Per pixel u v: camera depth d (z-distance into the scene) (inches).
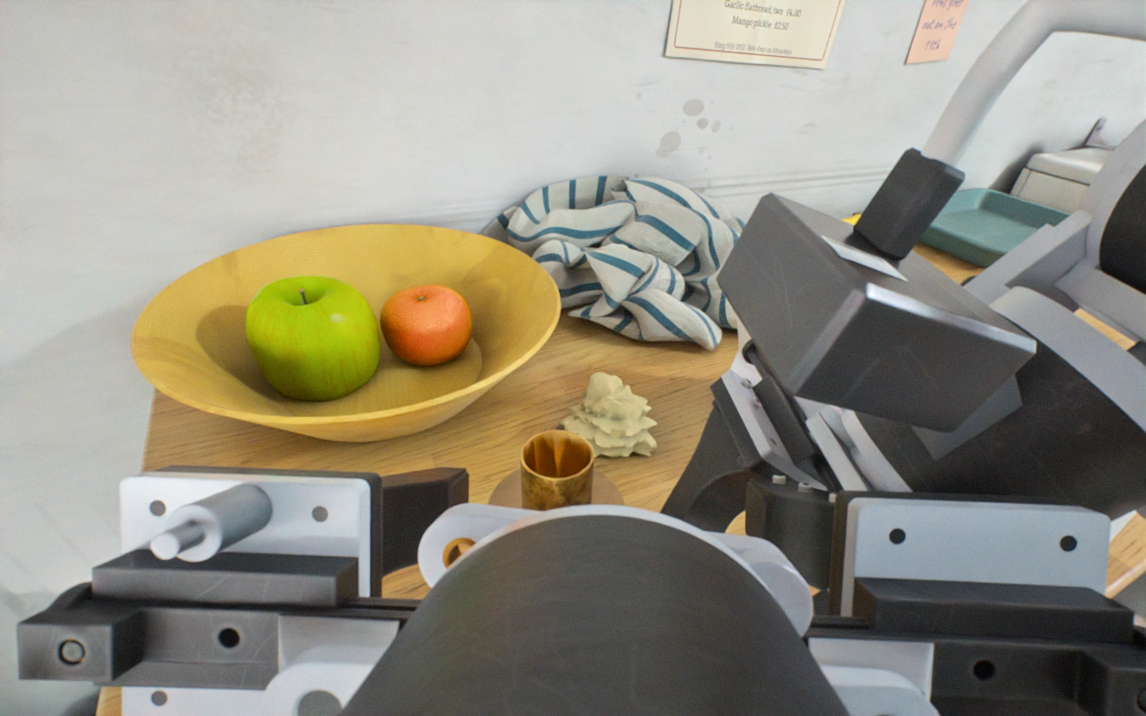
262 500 3.71
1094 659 3.23
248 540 3.81
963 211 32.02
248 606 3.49
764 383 7.93
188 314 13.49
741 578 2.40
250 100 14.70
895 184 4.04
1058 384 4.56
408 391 14.39
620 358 16.99
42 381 16.12
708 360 17.30
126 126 13.86
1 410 16.07
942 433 4.70
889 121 26.86
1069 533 3.68
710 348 17.37
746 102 22.24
